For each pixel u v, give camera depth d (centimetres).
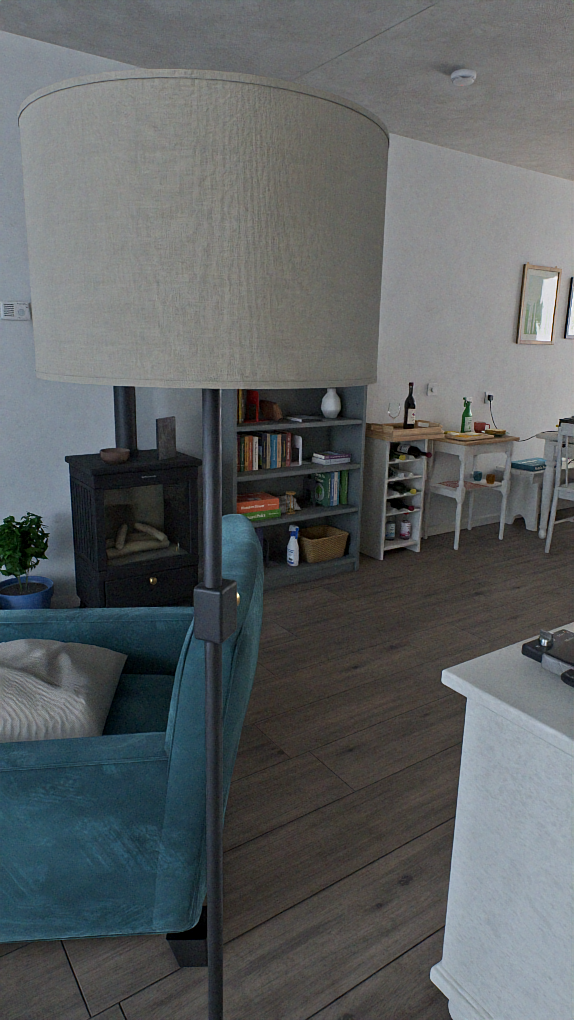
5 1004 135.8
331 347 60.4
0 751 121.9
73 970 143.4
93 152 53.4
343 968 145.3
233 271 54.5
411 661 287.2
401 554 433.9
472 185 432.3
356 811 194.2
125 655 175.0
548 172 465.7
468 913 124.3
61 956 146.6
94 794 122.0
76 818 124.4
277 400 378.5
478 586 379.1
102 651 168.2
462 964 127.4
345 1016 134.9
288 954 148.3
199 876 135.7
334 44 274.1
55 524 323.2
